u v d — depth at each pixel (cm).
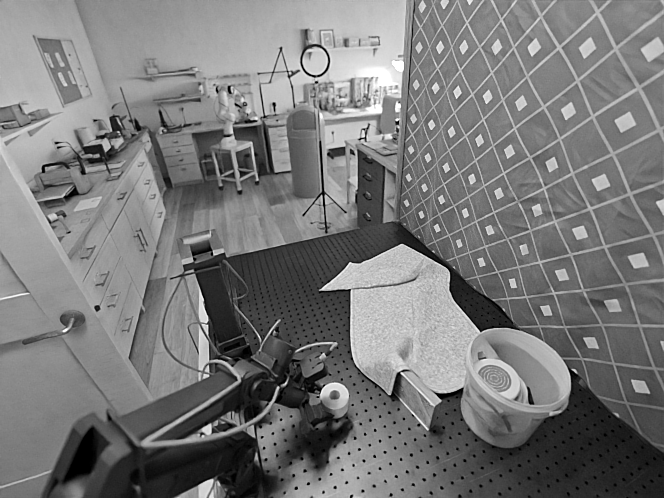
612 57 57.7
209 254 66.7
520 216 87.8
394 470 64.7
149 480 38.6
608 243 65.9
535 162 79.5
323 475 64.6
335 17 454.7
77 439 34.1
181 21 400.9
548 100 72.4
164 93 434.8
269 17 429.5
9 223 75.8
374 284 113.2
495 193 93.2
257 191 423.9
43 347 95.7
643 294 62.0
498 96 85.1
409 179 139.1
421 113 120.5
